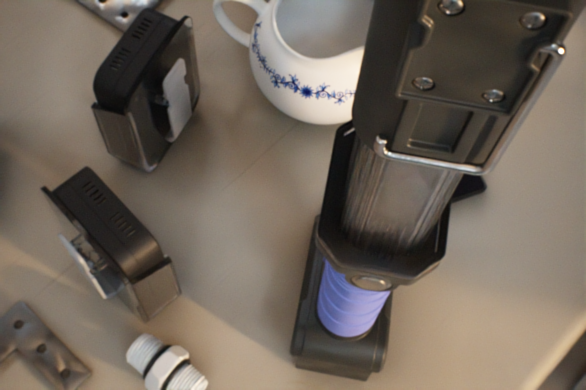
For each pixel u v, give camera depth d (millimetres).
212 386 429
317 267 425
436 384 435
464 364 440
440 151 187
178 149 489
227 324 444
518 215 480
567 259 469
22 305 439
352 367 406
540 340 448
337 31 516
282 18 503
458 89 159
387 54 165
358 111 195
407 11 149
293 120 501
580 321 455
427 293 457
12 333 432
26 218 465
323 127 500
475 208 481
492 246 471
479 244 471
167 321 443
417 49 148
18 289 447
